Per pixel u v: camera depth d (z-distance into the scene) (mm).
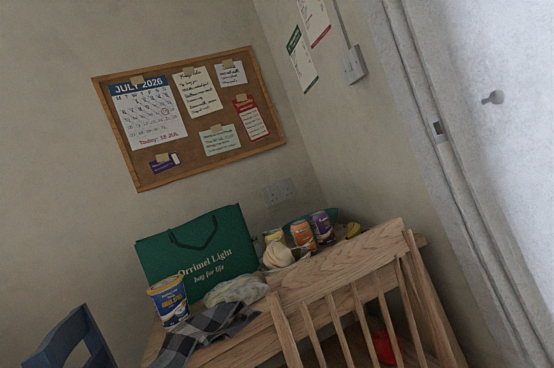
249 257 1112
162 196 1288
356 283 873
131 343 1212
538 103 963
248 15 1473
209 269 1063
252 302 838
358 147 1097
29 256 1160
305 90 1301
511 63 953
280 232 1058
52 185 1197
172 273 1026
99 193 1231
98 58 1283
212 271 1064
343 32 960
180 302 916
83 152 1232
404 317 1216
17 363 1129
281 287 668
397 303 1225
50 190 1193
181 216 1300
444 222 844
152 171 1279
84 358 1173
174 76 1342
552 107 974
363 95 983
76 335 962
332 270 688
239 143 1386
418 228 964
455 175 802
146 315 1232
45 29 1248
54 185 1198
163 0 1376
